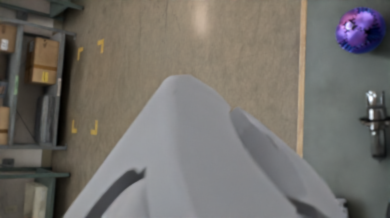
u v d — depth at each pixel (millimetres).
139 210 72
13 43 3282
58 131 3686
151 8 2472
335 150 502
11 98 3219
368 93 474
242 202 76
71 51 3610
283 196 91
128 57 2664
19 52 3212
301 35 564
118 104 2718
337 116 505
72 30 3644
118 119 2695
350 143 487
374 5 479
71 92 3503
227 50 1843
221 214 67
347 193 483
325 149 514
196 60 2034
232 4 1847
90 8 3327
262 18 1679
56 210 3520
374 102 433
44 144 3561
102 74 2989
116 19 2881
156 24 2402
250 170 91
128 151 101
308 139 537
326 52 527
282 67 1563
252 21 1727
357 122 482
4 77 3520
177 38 2198
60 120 3671
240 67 1760
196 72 2024
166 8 2326
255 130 139
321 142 520
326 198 110
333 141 506
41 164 3714
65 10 3870
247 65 1725
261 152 133
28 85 3659
